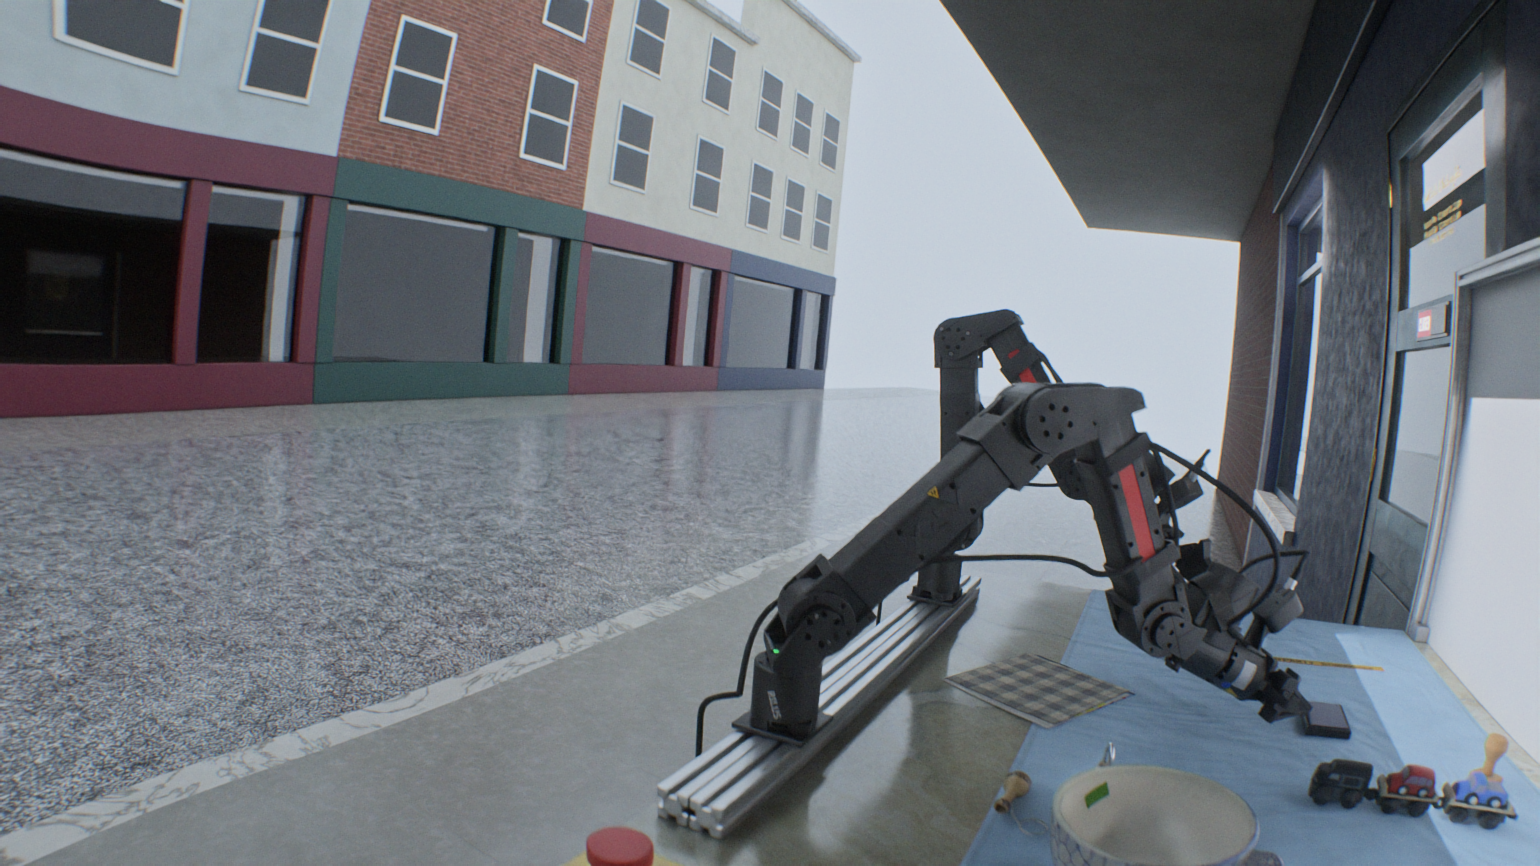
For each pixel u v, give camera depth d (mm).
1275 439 4793
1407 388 1907
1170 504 730
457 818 1736
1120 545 738
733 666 3016
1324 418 3044
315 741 1905
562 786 1998
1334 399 2868
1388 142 2046
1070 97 5030
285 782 1652
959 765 728
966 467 698
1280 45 3435
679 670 2917
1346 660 1025
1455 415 1089
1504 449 888
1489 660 822
